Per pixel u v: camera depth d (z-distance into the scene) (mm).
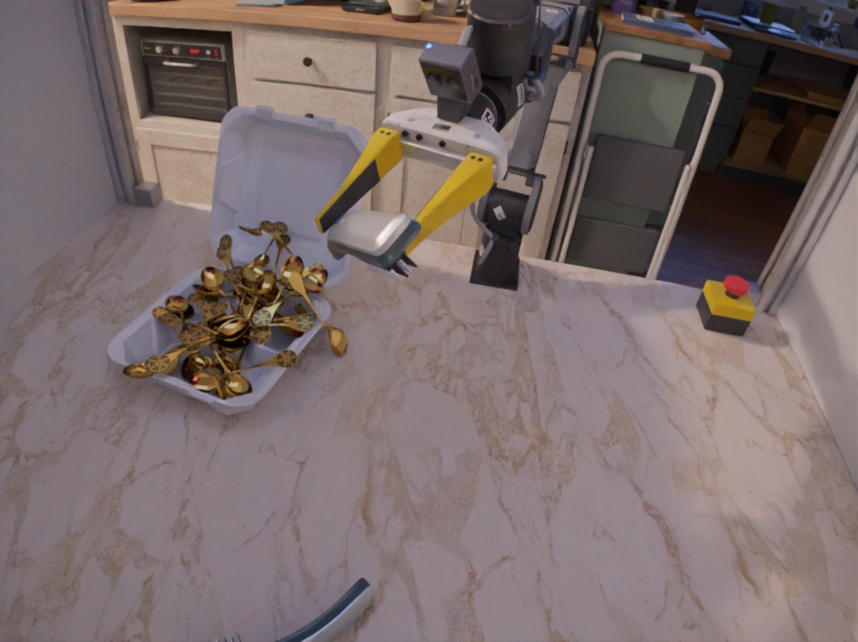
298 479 584
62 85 804
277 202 791
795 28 2938
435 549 535
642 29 1507
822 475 637
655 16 1661
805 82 3078
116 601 461
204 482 569
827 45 2722
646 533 564
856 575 529
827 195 767
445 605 492
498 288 891
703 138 1627
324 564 513
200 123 1922
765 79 3090
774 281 865
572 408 699
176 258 883
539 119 803
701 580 524
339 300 832
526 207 807
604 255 1915
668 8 2063
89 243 899
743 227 2741
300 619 470
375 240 330
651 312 876
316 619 440
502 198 817
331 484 583
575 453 643
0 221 740
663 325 852
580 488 604
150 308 713
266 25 1627
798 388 761
